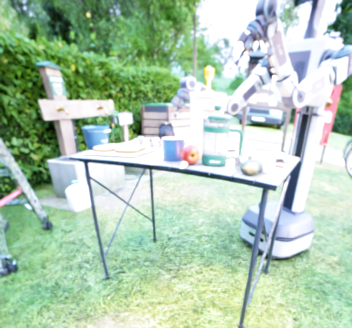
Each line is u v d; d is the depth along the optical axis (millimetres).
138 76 3165
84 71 2462
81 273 1442
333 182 3585
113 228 1914
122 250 1676
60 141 2329
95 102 2450
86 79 2461
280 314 1302
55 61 2166
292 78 873
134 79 3188
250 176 772
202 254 1697
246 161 750
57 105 2091
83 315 1180
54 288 1332
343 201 2892
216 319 1239
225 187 2871
